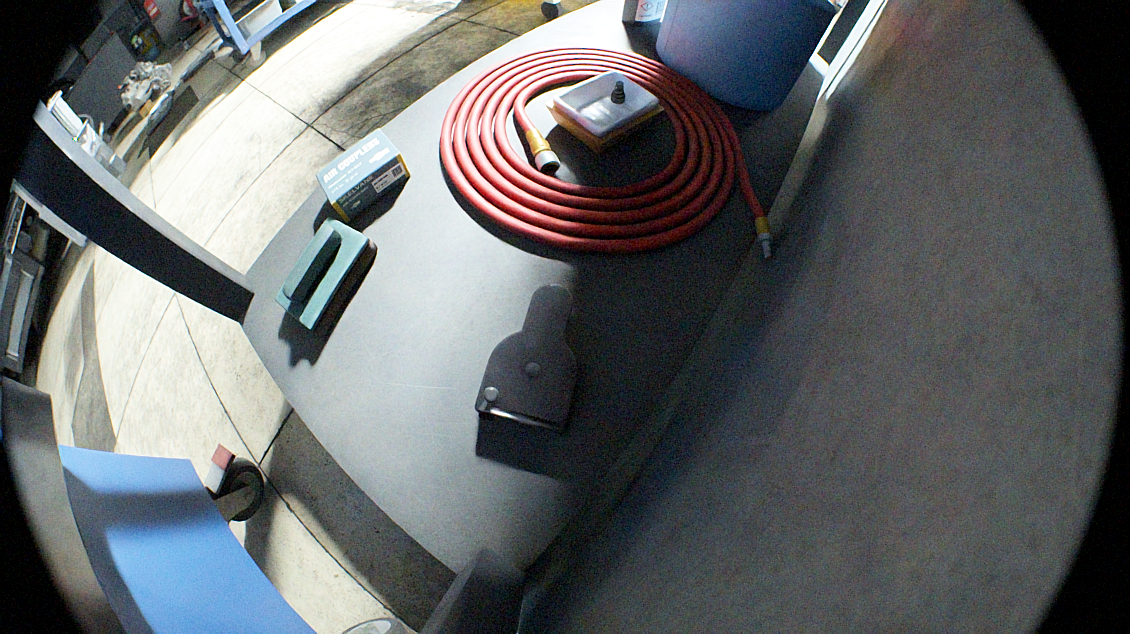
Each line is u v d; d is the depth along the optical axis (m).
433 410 0.327
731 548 0.129
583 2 0.905
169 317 0.552
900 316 0.109
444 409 0.328
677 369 0.346
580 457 0.321
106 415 0.446
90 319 0.522
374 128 0.699
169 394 0.500
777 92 0.423
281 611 0.265
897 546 0.053
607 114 0.406
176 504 0.238
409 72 0.763
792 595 0.077
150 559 0.134
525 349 0.318
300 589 0.427
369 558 0.463
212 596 0.185
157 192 0.674
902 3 0.188
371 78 0.761
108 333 0.517
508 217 0.369
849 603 0.054
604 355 0.348
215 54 0.992
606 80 0.404
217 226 0.625
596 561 0.254
